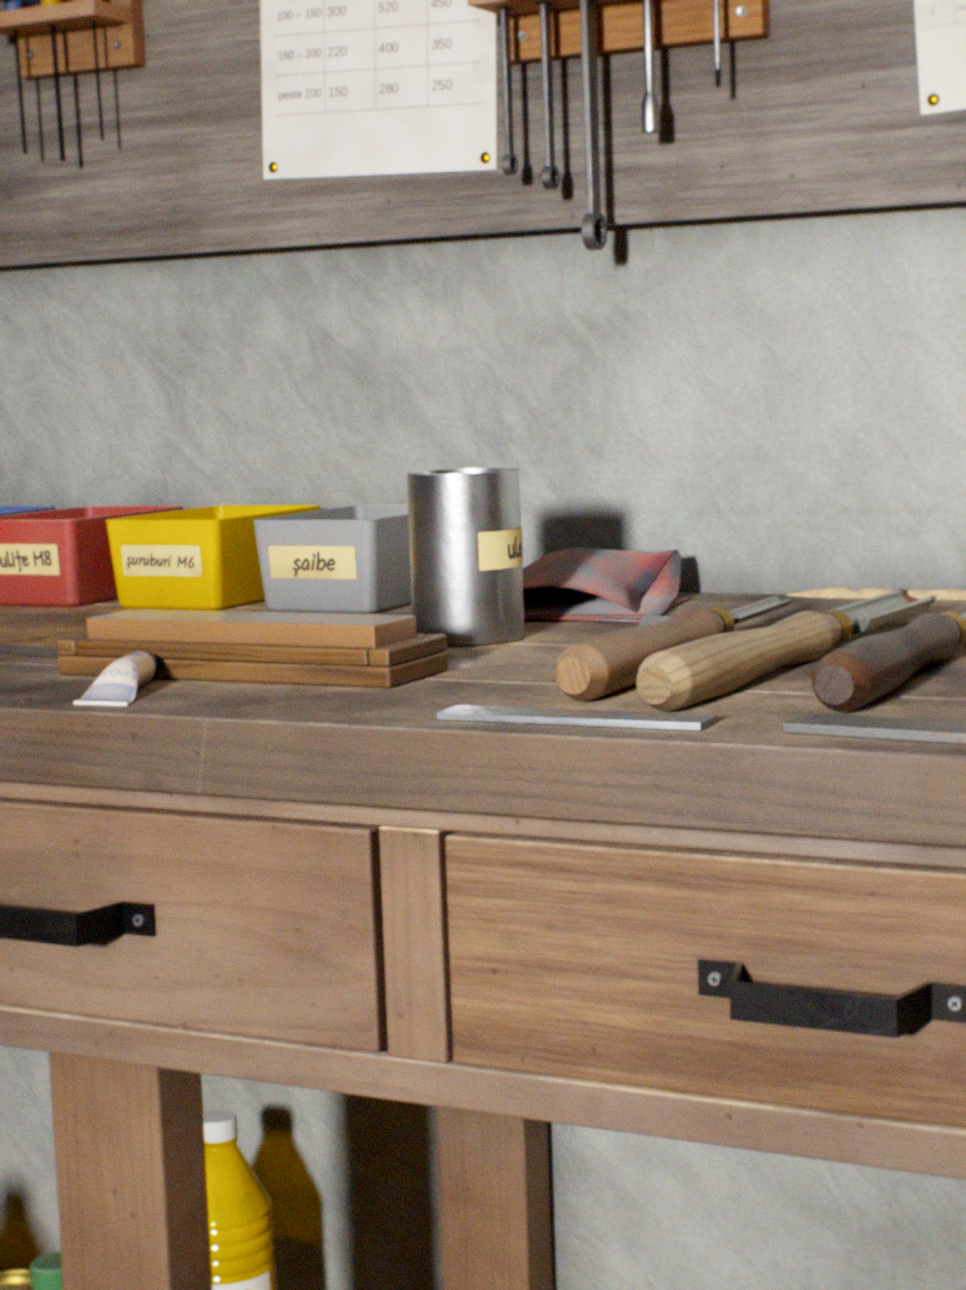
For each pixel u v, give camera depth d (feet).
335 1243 6.102
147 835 3.862
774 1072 3.369
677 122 5.106
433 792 3.426
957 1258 5.265
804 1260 5.451
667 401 5.315
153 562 5.327
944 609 4.788
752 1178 5.486
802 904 3.311
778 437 5.197
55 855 3.964
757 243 5.158
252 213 5.668
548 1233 5.709
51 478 6.202
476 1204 5.644
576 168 5.238
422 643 3.968
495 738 3.363
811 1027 3.208
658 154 5.138
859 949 3.279
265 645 3.976
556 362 5.436
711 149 5.077
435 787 3.423
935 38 4.805
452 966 3.610
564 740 3.309
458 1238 5.683
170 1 5.697
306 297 5.740
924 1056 3.254
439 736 3.408
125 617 4.178
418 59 5.388
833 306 5.094
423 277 5.575
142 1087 4.072
